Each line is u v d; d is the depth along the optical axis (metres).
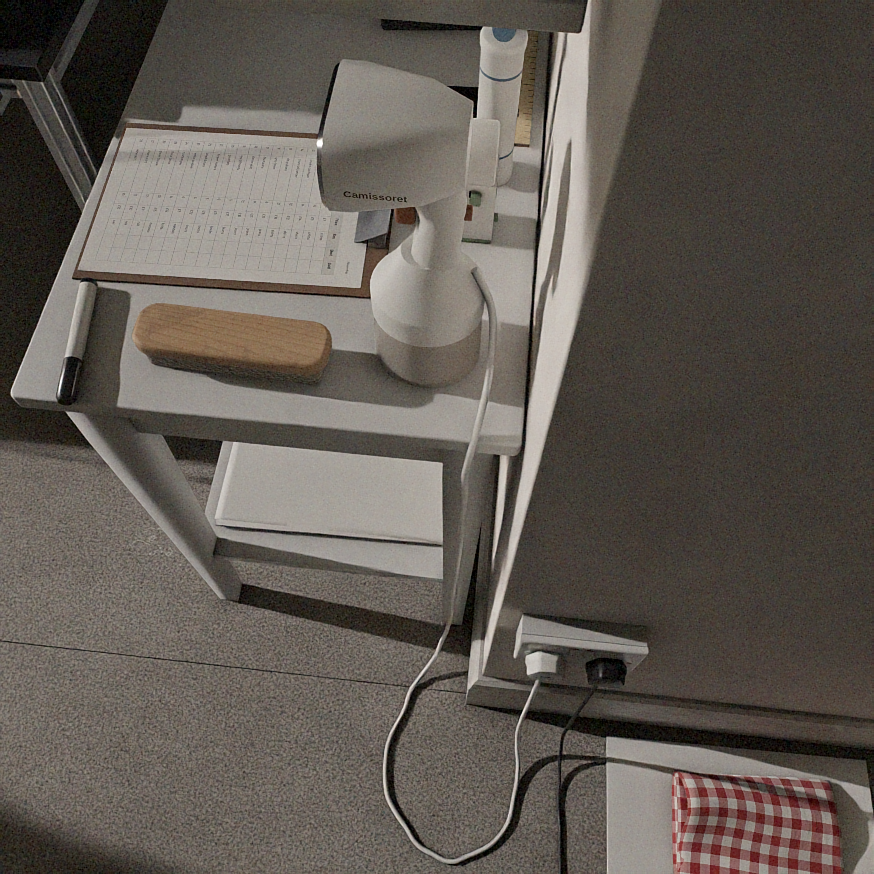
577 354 0.502
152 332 0.795
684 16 0.306
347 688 1.414
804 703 1.218
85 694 1.406
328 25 1.066
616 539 0.749
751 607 0.872
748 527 0.696
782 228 0.393
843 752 1.371
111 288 0.869
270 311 0.856
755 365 0.492
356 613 1.474
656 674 1.162
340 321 0.851
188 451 1.621
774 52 0.314
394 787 1.342
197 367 0.816
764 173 0.366
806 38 0.308
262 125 0.981
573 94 0.631
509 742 1.375
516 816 1.323
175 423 0.908
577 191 0.524
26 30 0.967
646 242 0.411
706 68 0.323
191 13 1.075
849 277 0.418
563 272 0.566
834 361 0.481
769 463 0.595
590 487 0.661
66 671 1.423
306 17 1.073
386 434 0.793
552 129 0.856
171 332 0.795
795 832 1.284
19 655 1.436
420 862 1.292
